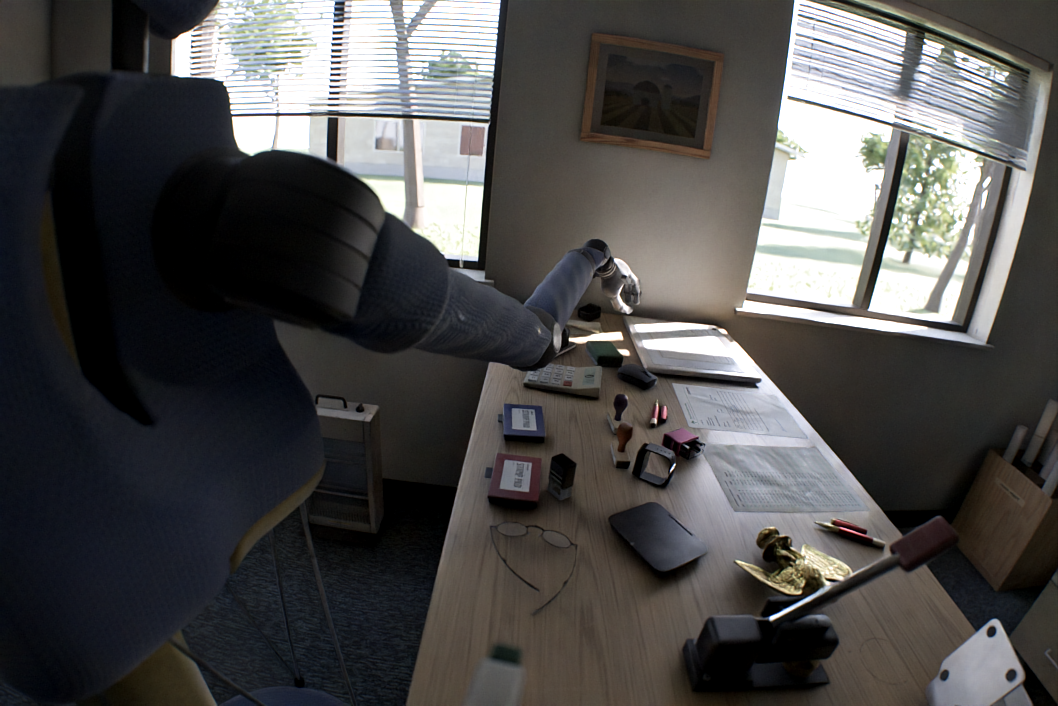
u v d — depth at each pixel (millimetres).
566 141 1550
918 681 467
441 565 632
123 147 326
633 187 1595
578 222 1644
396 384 1881
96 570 281
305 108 1555
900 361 1779
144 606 323
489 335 676
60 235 353
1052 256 1578
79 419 285
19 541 233
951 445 1919
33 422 253
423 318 506
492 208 1636
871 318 1846
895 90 1439
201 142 394
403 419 1935
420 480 2038
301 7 1430
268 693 1032
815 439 1028
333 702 1051
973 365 1773
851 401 1850
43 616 245
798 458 950
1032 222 1536
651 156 1556
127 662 310
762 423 1078
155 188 364
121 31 375
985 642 391
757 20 1374
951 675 409
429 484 2041
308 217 357
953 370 1785
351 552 1760
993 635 385
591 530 724
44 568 245
